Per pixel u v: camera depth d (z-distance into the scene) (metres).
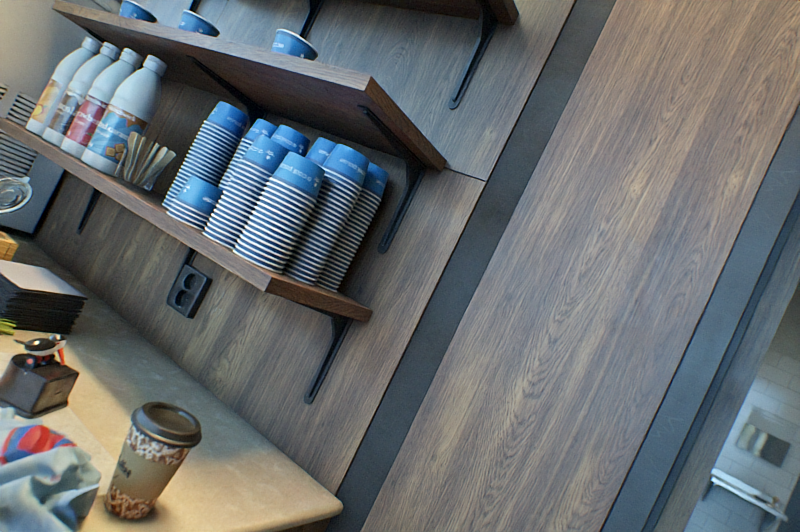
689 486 0.798
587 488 0.737
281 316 1.065
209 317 1.155
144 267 1.299
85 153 1.085
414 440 0.870
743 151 0.755
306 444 0.962
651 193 0.799
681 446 0.694
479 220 0.921
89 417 0.770
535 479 0.771
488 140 0.950
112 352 1.048
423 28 1.087
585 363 0.780
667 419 0.709
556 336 0.809
